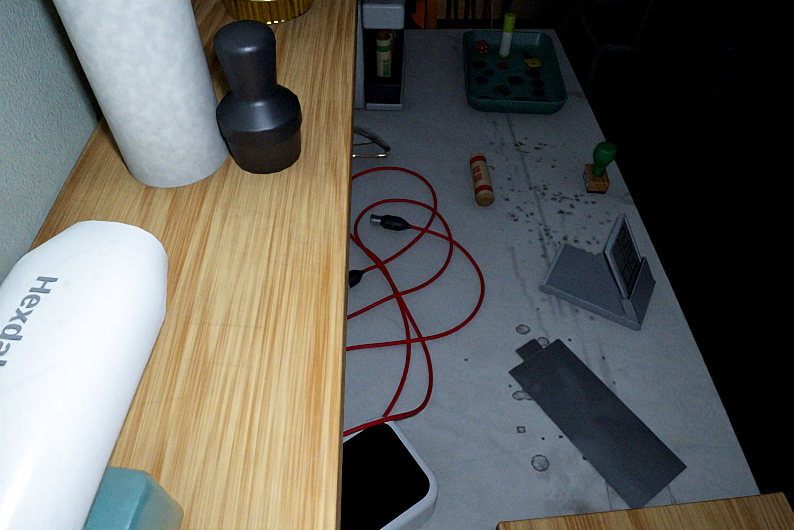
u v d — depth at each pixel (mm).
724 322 1617
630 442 454
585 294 542
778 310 1646
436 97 787
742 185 2020
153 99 199
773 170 1614
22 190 207
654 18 2011
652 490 428
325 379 172
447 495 428
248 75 204
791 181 1551
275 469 154
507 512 419
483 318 538
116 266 115
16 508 86
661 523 313
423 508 381
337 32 318
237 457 156
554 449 452
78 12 173
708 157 2126
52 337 102
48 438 93
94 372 103
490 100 739
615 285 550
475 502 424
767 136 2221
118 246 120
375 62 770
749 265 1763
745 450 1361
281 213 220
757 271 1747
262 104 216
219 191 229
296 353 178
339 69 291
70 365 101
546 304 549
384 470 397
